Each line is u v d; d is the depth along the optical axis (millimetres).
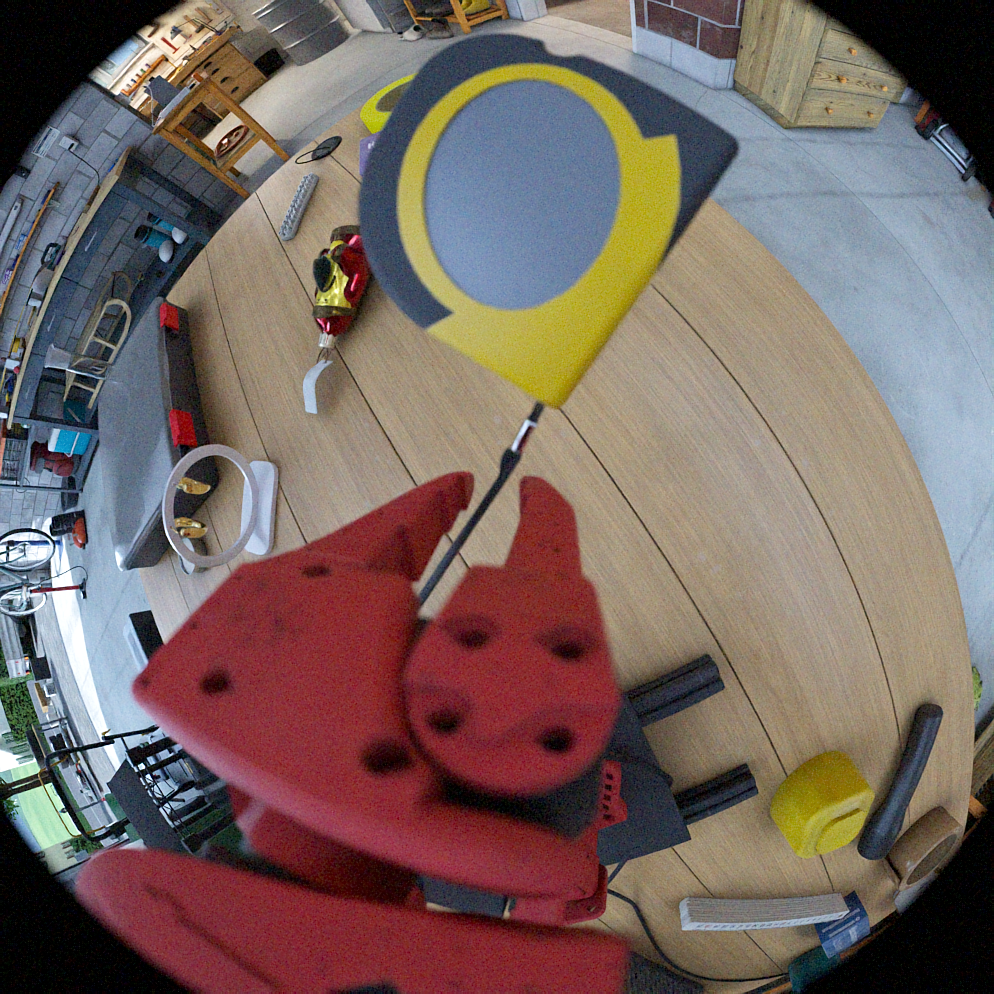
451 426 255
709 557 210
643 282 59
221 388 322
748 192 870
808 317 194
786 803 163
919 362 700
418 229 62
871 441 180
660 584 217
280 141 1506
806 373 195
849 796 124
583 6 1041
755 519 203
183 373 316
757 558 202
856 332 781
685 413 217
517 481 242
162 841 402
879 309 747
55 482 1941
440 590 252
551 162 51
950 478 659
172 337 314
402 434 263
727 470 209
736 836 184
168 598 340
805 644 188
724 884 177
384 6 1088
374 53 1419
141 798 404
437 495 99
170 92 676
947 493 663
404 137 52
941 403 671
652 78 948
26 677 2921
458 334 71
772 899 156
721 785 187
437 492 99
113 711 1816
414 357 264
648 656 216
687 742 205
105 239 1084
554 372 71
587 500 231
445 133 52
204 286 352
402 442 263
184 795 1520
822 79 431
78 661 2086
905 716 151
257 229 332
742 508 206
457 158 54
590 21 1027
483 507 105
